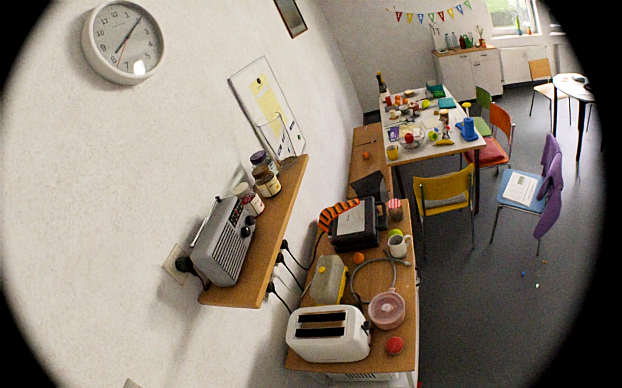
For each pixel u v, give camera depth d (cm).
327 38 320.1
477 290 157.4
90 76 47.4
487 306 143.9
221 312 76.1
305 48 213.6
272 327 98.1
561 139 208.4
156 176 65.0
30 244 31.3
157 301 56.8
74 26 41.0
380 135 287.5
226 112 98.4
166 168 68.6
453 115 208.4
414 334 83.2
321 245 139.6
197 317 67.0
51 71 37.1
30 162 33.4
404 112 240.6
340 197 215.0
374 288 106.9
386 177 228.4
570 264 121.7
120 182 54.5
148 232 59.6
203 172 82.3
